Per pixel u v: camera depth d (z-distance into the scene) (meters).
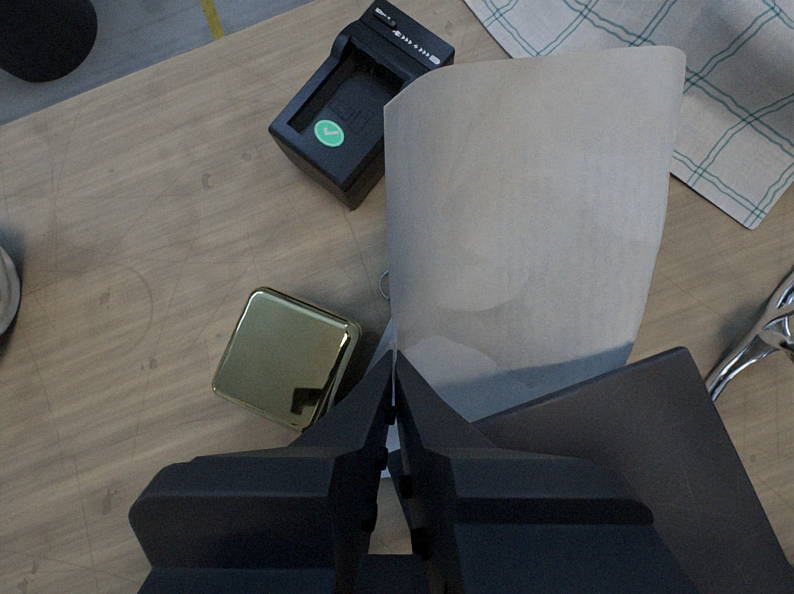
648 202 0.134
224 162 0.206
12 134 0.216
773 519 0.171
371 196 0.199
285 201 0.202
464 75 0.114
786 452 0.174
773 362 0.178
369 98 0.173
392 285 0.088
